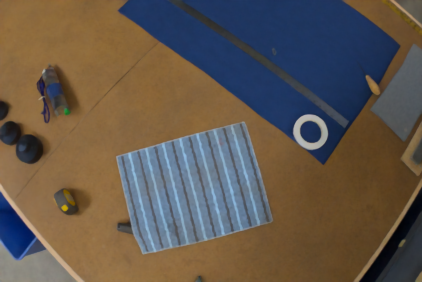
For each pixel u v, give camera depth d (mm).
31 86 1142
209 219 1041
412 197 1061
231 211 1047
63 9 1217
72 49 1174
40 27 1200
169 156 1081
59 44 1180
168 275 1006
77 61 1162
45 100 1114
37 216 1039
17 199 1050
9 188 1057
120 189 1063
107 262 1011
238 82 1143
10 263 1737
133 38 1182
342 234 1035
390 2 1242
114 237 1029
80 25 1197
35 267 1739
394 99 1138
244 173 1073
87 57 1166
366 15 1219
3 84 1145
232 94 1135
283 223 1044
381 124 1117
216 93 1135
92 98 1130
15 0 1238
